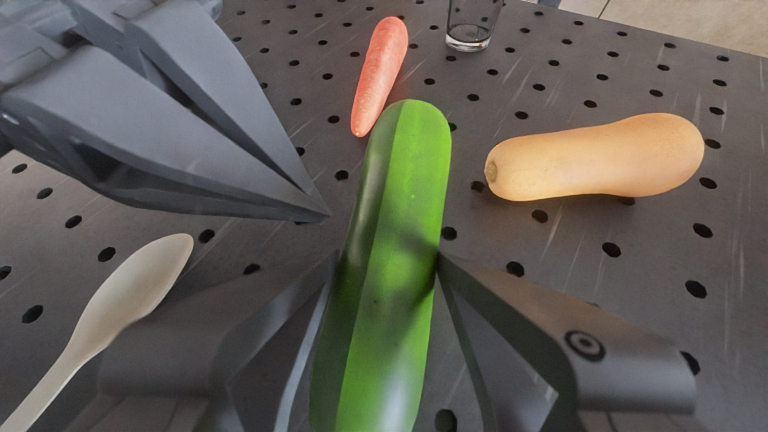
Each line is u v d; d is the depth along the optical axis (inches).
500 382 2.99
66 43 3.81
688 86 10.75
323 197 8.57
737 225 7.68
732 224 7.70
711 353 6.12
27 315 7.08
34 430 5.77
